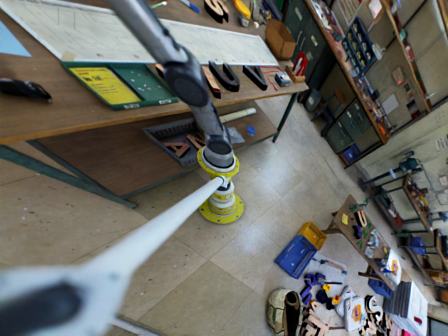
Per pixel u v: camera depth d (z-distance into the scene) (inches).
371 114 75.02
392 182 115.77
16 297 3.35
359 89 70.75
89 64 17.98
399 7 58.97
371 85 80.75
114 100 19.02
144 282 37.08
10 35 15.39
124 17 7.49
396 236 139.39
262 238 58.51
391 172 96.12
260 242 57.67
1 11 15.37
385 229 129.24
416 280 148.40
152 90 21.83
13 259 27.70
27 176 30.36
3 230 27.70
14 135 14.34
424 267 145.86
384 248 78.96
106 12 20.43
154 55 9.13
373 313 90.38
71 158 29.43
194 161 41.77
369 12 57.83
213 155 19.38
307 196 78.86
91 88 18.06
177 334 38.69
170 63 9.62
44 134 15.60
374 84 79.78
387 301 99.98
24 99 15.11
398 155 99.08
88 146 31.10
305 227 68.11
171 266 40.73
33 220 29.75
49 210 31.08
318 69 77.63
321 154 94.59
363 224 68.27
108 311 4.08
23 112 14.91
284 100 83.76
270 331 53.00
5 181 28.82
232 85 28.93
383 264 68.45
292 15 64.18
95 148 31.63
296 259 65.99
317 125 98.73
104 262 4.84
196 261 44.30
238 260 51.46
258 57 36.63
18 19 15.81
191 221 45.61
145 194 40.57
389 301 100.03
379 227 122.98
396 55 68.32
